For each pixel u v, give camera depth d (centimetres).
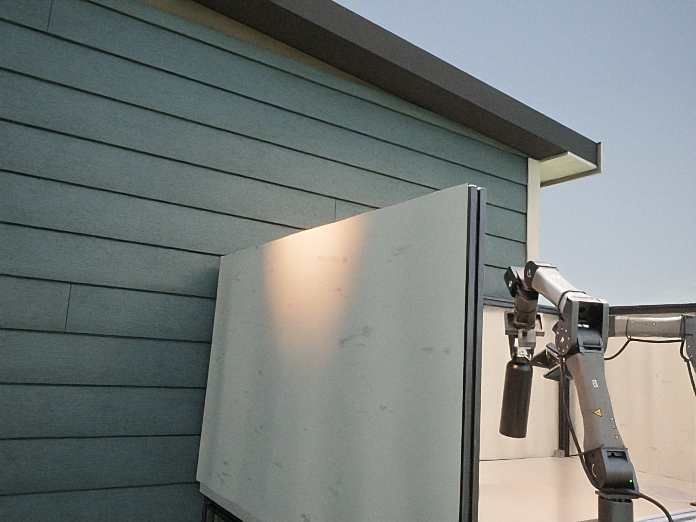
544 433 229.2
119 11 157.3
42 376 138.0
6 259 136.5
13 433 133.5
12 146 139.7
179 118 164.3
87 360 144.0
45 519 135.5
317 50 188.7
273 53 183.0
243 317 141.0
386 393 90.3
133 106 157.5
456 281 80.5
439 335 81.6
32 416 136.1
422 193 212.6
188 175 163.7
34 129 143.1
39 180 142.5
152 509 148.9
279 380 119.6
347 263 104.9
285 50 187.1
